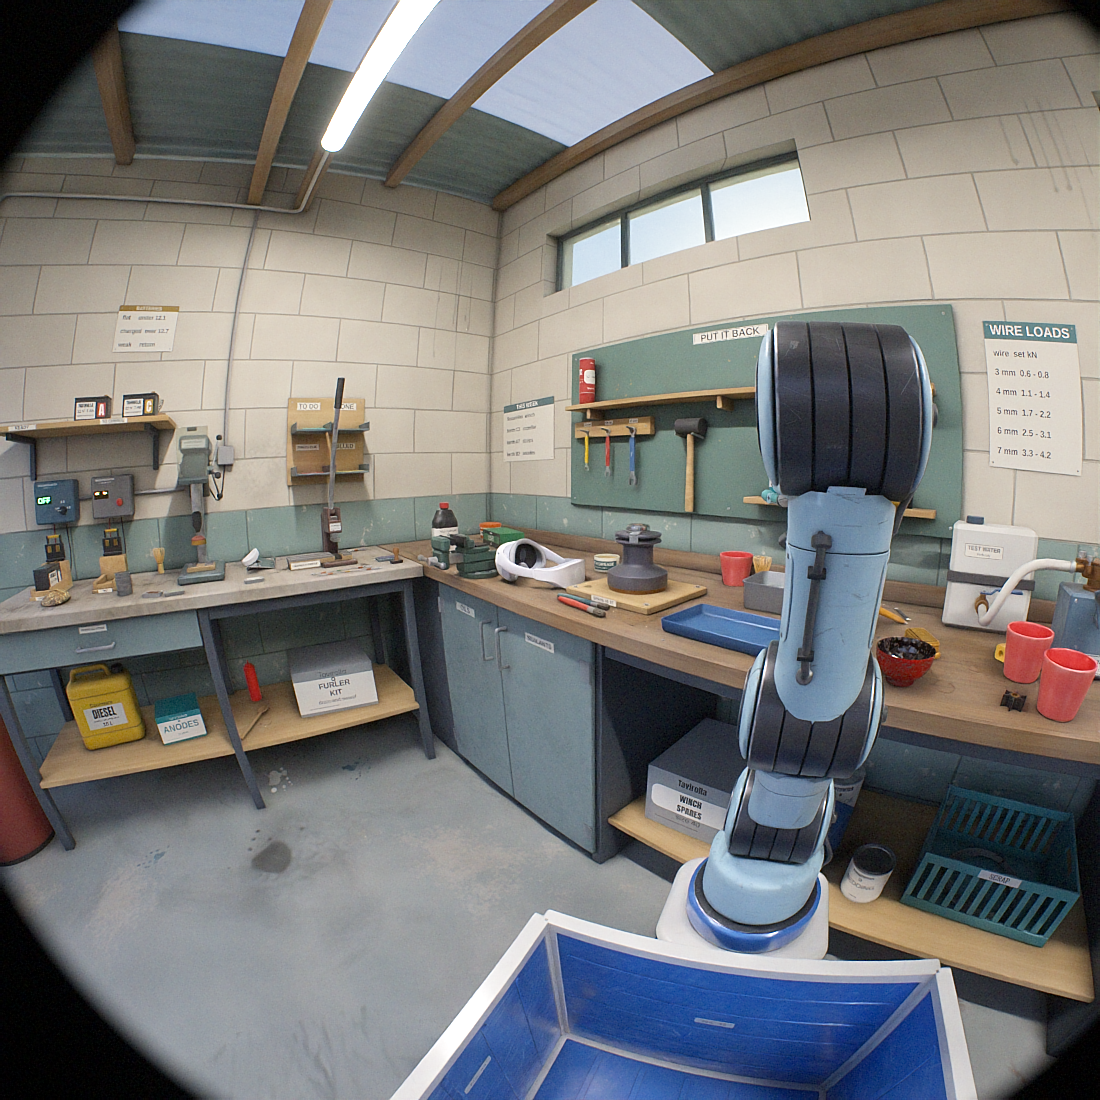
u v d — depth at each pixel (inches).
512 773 58.49
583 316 77.84
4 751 19.38
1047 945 15.61
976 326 35.67
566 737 48.79
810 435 8.78
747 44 39.51
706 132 54.66
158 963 16.98
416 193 76.78
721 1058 15.23
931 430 7.90
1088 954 12.50
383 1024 21.23
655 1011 16.30
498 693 57.93
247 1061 12.59
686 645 36.94
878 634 36.22
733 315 58.02
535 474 90.31
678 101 53.29
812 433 8.77
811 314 49.43
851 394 8.18
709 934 17.07
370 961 28.30
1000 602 25.65
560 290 86.58
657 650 37.29
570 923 17.49
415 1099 6.66
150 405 42.10
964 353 37.41
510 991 13.78
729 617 42.56
